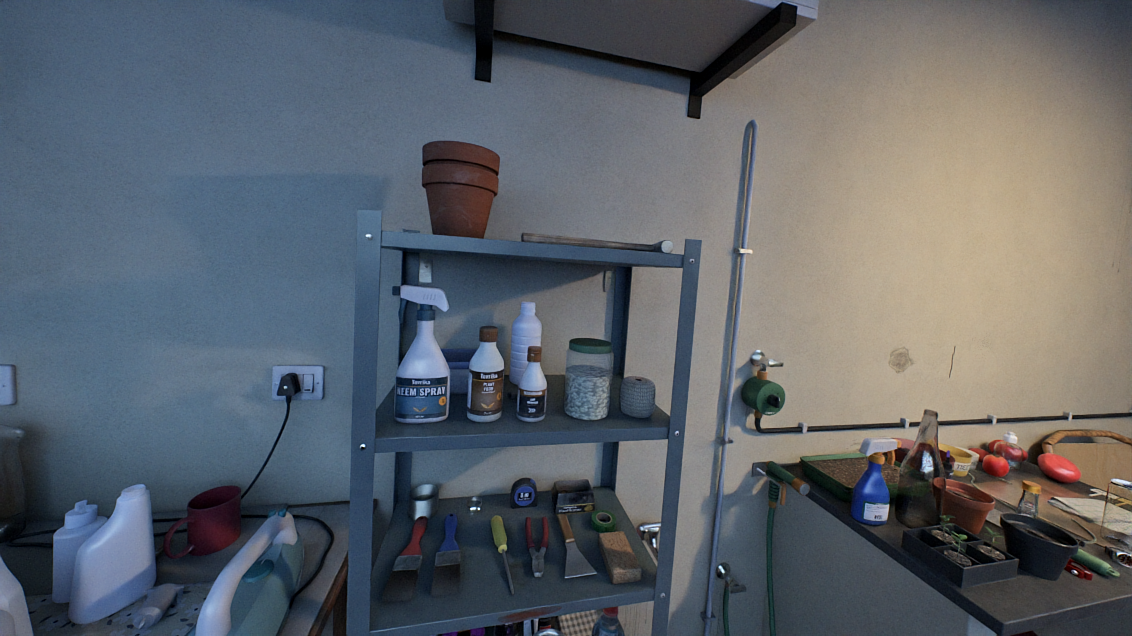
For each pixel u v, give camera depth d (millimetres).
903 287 1282
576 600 699
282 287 858
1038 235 1413
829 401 1249
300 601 641
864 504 945
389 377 927
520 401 694
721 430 1161
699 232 1088
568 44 907
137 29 762
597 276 1028
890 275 1265
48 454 785
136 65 766
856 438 1289
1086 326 1521
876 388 1292
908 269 1281
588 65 976
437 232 722
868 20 1162
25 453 776
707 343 1125
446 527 849
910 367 1320
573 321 1023
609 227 1025
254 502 881
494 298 969
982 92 1292
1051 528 841
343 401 907
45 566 676
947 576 784
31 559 689
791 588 1151
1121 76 1447
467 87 913
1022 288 1417
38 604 605
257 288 847
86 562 573
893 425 1299
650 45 890
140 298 799
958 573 766
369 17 854
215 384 843
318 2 829
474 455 991
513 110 942
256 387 862
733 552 1210
